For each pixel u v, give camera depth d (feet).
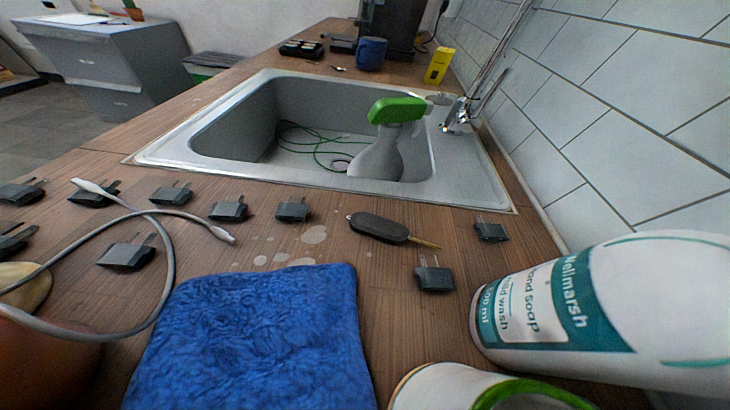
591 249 0.430
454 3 2.976
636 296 0.313
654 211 0.663
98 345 0.518
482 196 1.074
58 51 4.392
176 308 0.574
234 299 0.598
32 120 5.465
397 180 1.477
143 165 0.978
